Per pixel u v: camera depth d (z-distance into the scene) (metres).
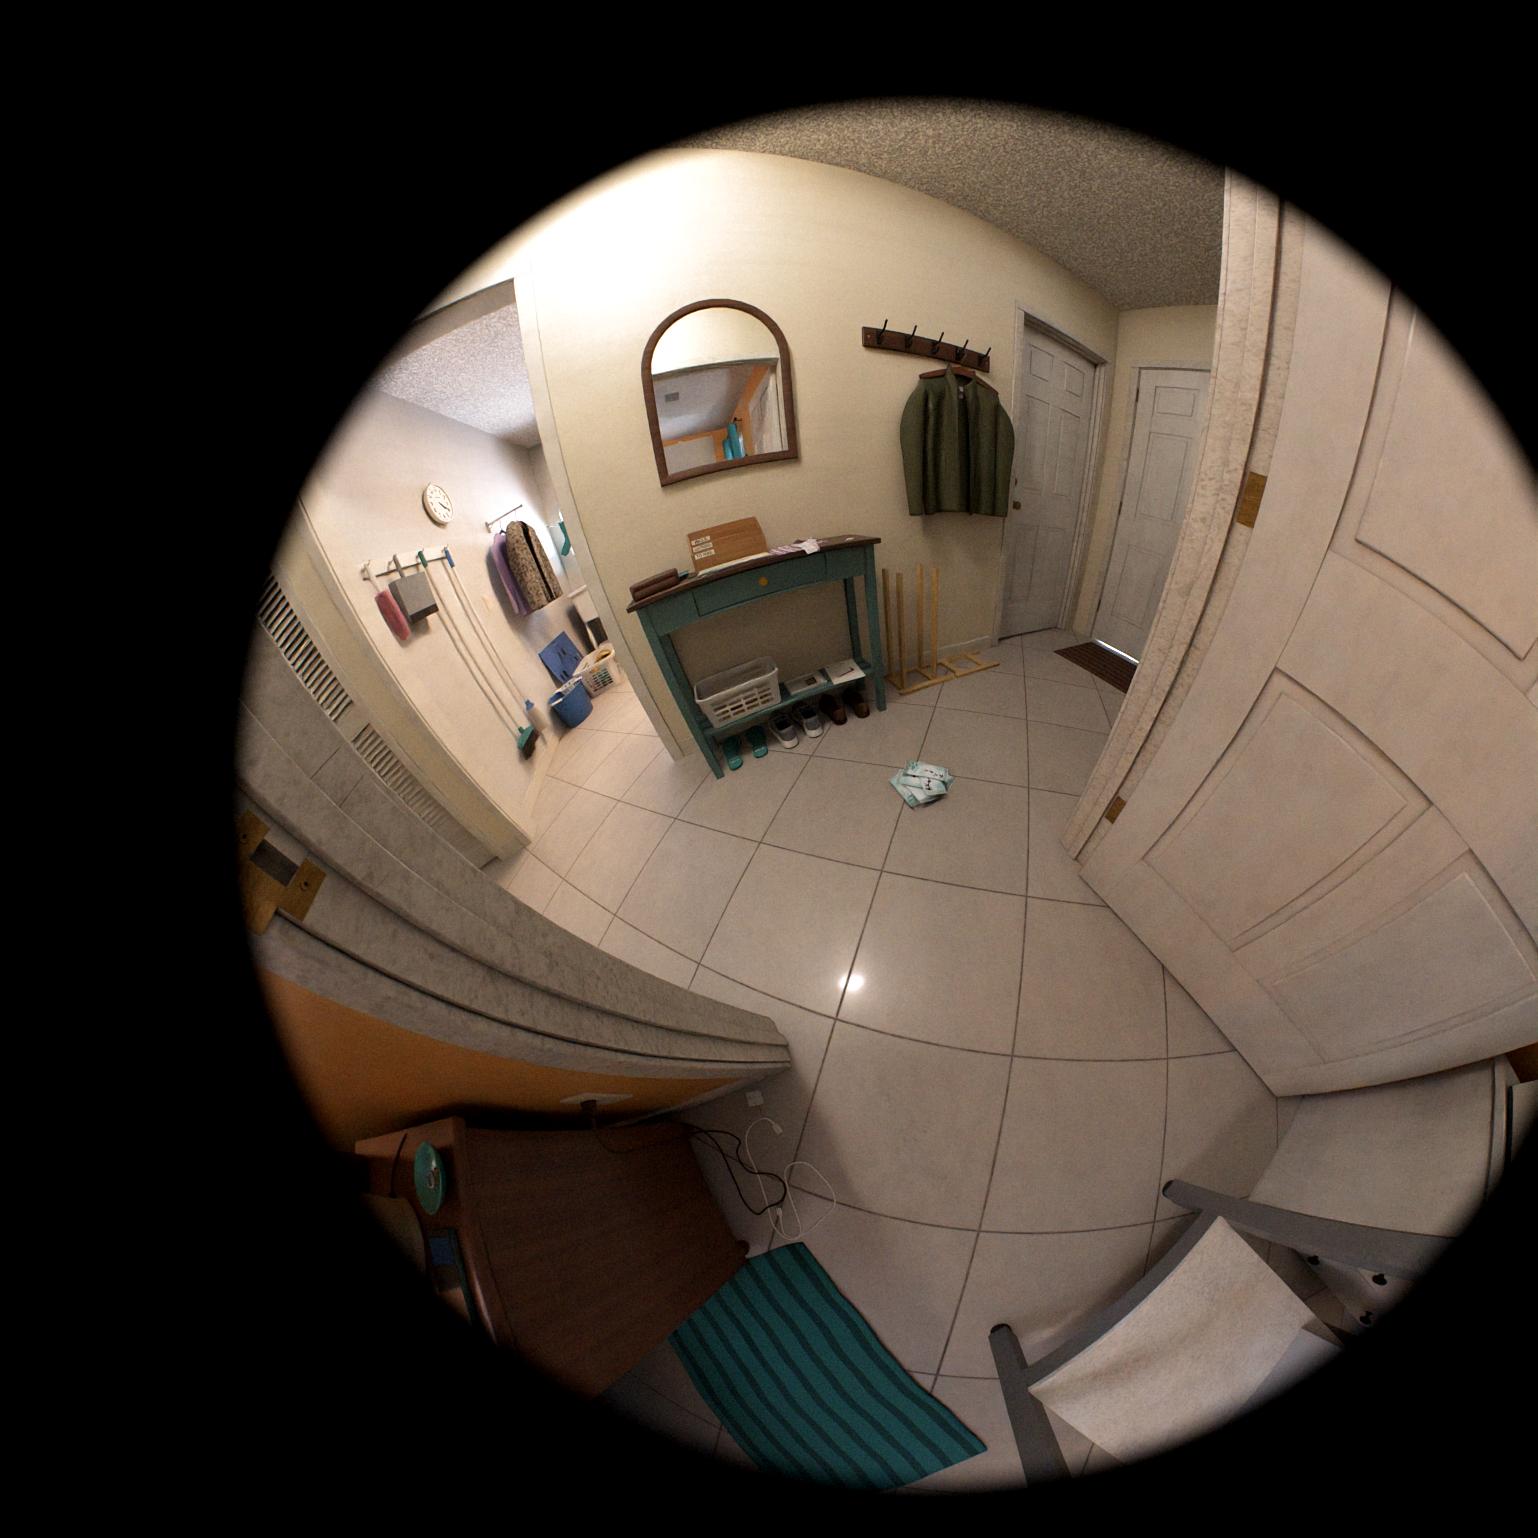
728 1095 0.562
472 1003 0.081
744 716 1.237
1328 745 0.289
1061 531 1.796
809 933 0.877
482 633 0.810
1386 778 0.210
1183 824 0.605
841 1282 0.265
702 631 1.113
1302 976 0.381
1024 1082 0.614
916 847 1.074
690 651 1.132
